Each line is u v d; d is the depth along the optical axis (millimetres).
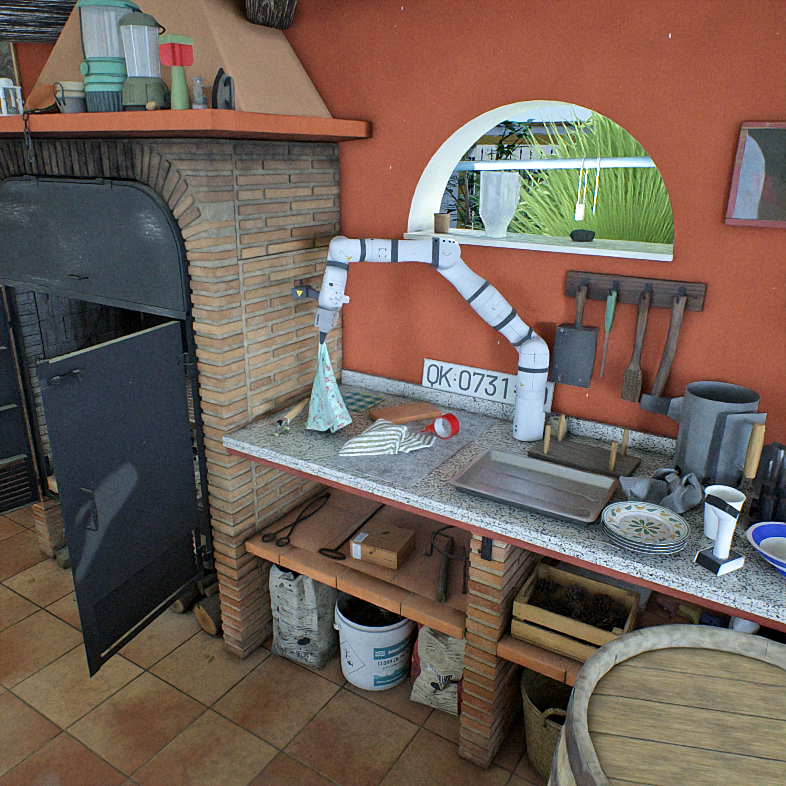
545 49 1961
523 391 2120
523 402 2130
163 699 2326
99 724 2221
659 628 1380
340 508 2604
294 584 2338
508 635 1924
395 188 2353
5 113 2259
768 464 1837
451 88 2145
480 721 2029
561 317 2160
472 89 2110
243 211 2081
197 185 1961
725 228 1840
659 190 2427
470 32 2064
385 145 2328
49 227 2377
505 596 1897
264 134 1954
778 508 1621
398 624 2286
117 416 1927
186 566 2344
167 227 2052
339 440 2160
